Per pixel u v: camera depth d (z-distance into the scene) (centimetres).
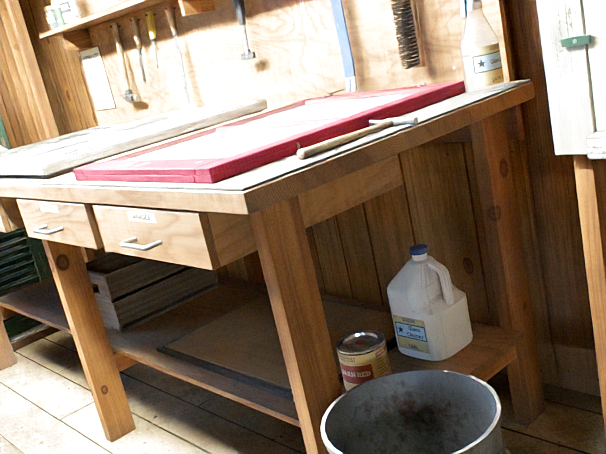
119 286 230.9
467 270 209.4
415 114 150.4
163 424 226.9
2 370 302.3
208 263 128.5
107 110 318.4
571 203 177.6
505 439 181.2
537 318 196.7
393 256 230.1
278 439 204.1
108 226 154.6
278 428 209.9
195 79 260.8
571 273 184.2
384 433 139.1
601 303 138.5
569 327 190.0
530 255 191.6
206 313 233.5
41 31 363.6
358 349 154.9
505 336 173.6
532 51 171.8
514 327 177.2
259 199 115.3
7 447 234.9
